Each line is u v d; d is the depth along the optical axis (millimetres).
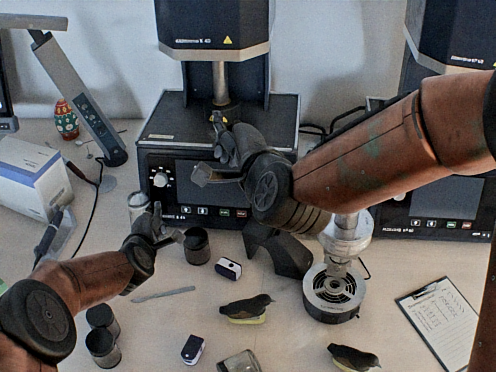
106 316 867
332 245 804
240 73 1136
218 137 616
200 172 492
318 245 1117
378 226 1096
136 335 917
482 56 838
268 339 920
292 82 1412
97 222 1167
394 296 999
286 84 1418
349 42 1302
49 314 421
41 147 1137
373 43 1295
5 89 1254
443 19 818
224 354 891
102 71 1435
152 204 1115
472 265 1060
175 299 992
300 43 1321
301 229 480
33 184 1056
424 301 979
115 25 1321
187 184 1082
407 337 916
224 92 1077
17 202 1154
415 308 966
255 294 1007
